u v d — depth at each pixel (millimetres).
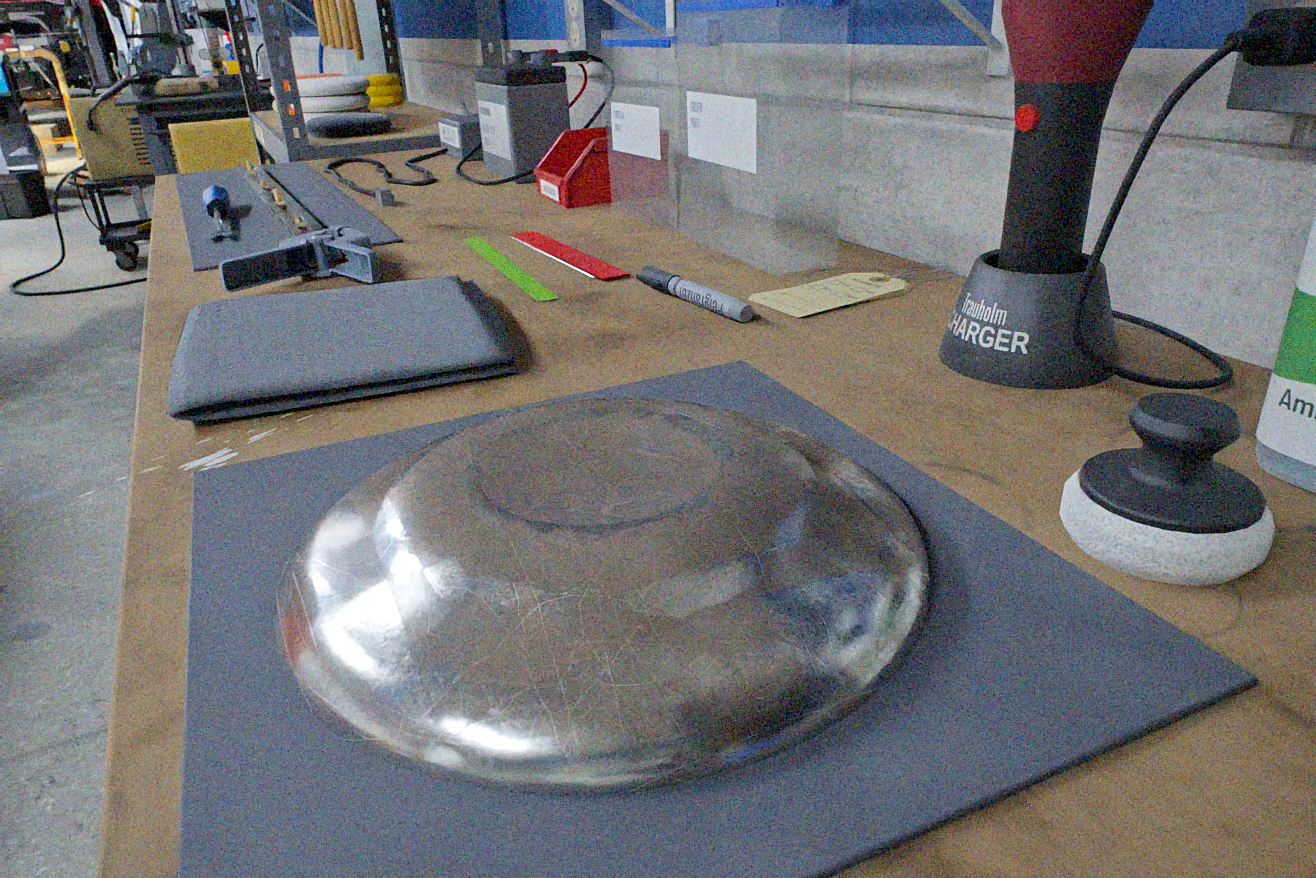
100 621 1902
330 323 618
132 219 6068
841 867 235
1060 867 235
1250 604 331
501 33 1690
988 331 528
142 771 280
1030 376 518
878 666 292
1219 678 291
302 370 548
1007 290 518
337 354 568
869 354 582
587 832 247
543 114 1218
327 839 249
